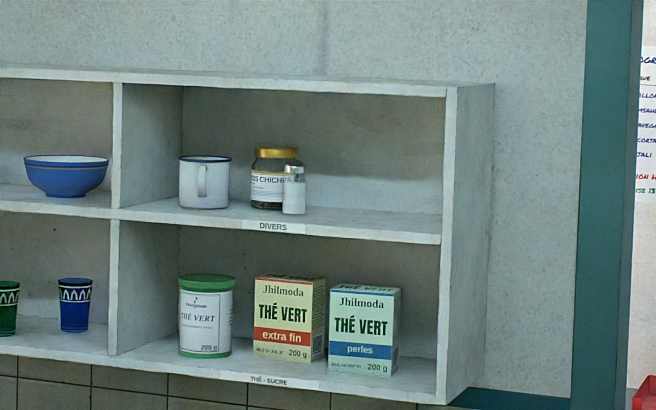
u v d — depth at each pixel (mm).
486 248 2466
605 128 2402
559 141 2440
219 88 2630
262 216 2412
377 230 2297
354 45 2553
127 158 2469
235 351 2534
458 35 2490
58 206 2487
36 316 2782
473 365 2424
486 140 2427
